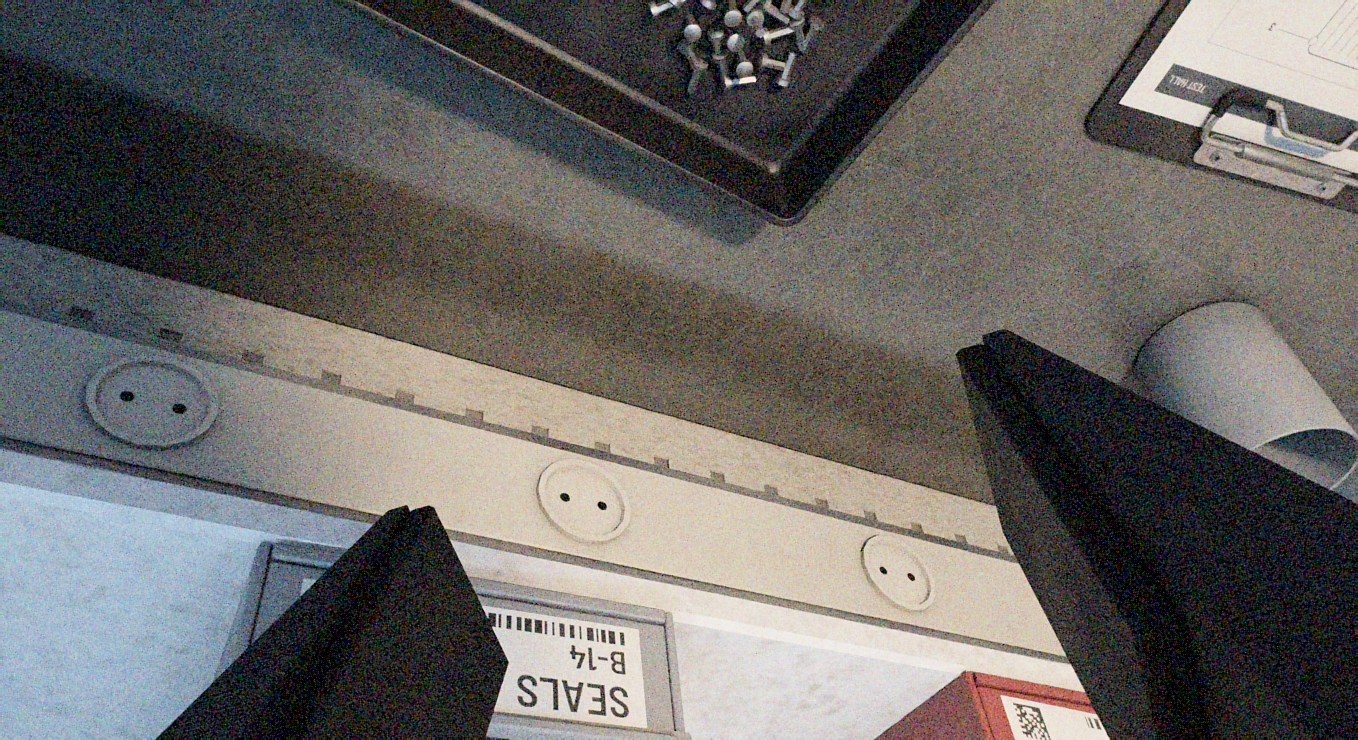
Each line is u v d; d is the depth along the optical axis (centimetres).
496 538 42.9
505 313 53.7
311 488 40.2
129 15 40.3
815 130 46.7
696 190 49.2
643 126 43.8
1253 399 53.6
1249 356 55.3
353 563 6.6
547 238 50.4
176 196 46.5
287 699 5.4
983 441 6.7
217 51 41.8
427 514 7.3
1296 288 58.4
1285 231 55.1
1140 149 49.8
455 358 56.0
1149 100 47.7
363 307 52.4
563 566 26.0
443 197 48.0
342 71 42.9
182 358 41.4
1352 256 57.0
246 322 50.6
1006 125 48.3
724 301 54.6
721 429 62.4
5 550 21.9
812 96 45.7
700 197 49.5
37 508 21.0
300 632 5.9
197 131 44.3
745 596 47.8
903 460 66.4
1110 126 48.6
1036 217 52.6
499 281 52.1
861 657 29.3
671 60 43.7
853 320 56.7
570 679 23.7
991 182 50.7
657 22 42.4
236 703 5.3
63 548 22.0
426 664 6.5
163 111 43.4
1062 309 57.7
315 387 44.0
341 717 5.5
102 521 21.5
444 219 48.9
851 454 65.4
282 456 40.5
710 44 43.3
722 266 52.9
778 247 52.3
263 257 49.5
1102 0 44.1
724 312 55.2
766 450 63.7
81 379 38.6
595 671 24.1
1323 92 48.4
